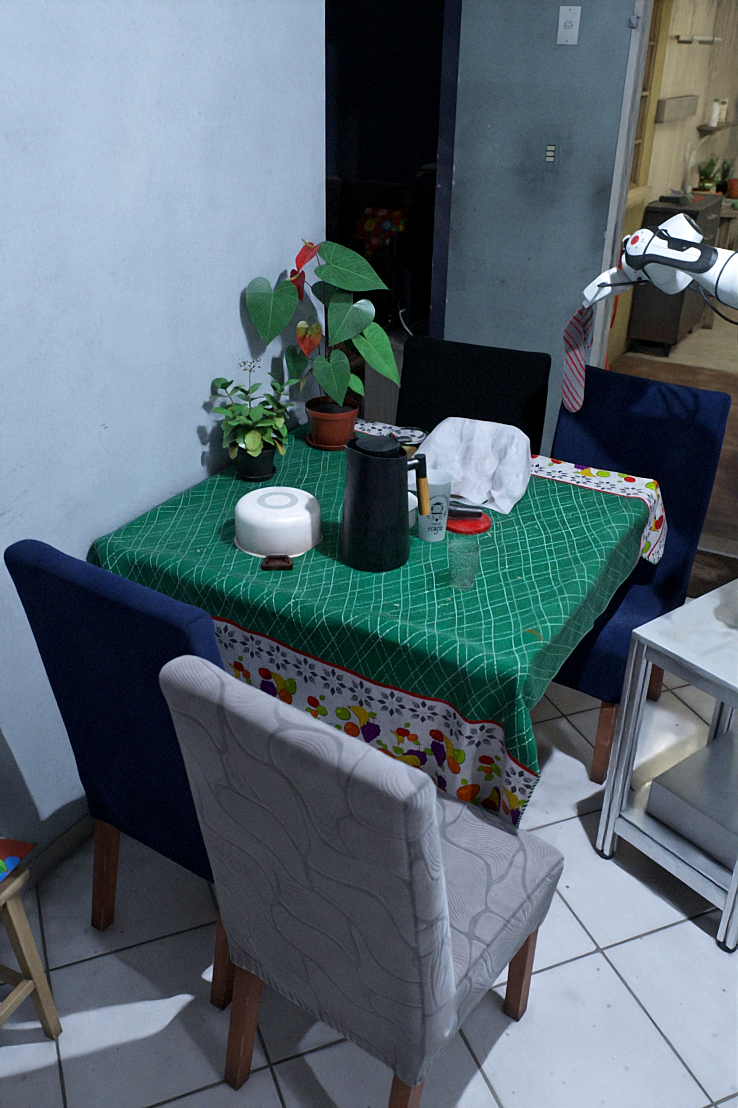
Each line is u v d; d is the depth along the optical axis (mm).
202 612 1565
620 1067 1933
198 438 2476
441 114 3736
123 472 2253
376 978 1473
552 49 3456
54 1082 1883
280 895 1509
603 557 2168
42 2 1754
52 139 1847
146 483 2336
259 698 1358
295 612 1950
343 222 7073
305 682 2014
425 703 1891
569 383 2561
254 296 2468
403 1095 1610
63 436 2057
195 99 2168
